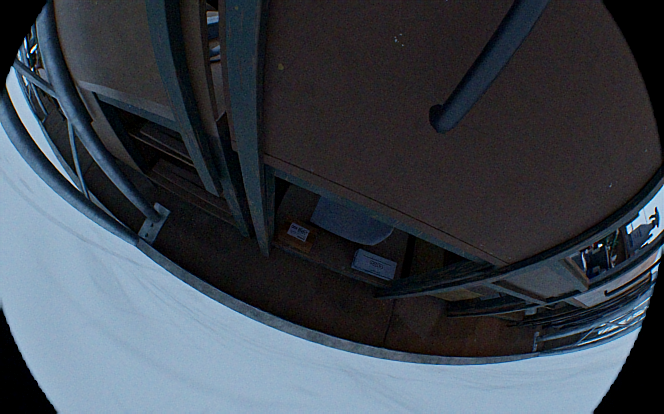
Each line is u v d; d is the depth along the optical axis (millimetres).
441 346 1069
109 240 531
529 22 50
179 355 199
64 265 128
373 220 1075
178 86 256
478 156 222
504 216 283
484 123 184
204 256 1038
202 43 212
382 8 133
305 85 233
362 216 1106
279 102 267
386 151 280
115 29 171
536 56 93
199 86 283
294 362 452
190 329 332
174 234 1039
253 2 136
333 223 1070
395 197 356
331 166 347
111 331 124
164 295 447
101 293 179
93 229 456
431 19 124
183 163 1069
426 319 1144
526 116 148
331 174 365
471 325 1170
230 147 503
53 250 119
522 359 967
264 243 868
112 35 182
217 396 156
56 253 124
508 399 205
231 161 543
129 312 208
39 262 66
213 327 443
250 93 239
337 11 147
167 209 1077
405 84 191
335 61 196
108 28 163
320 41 180
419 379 530
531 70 108
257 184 440
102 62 249
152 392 91
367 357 905
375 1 129
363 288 1165
